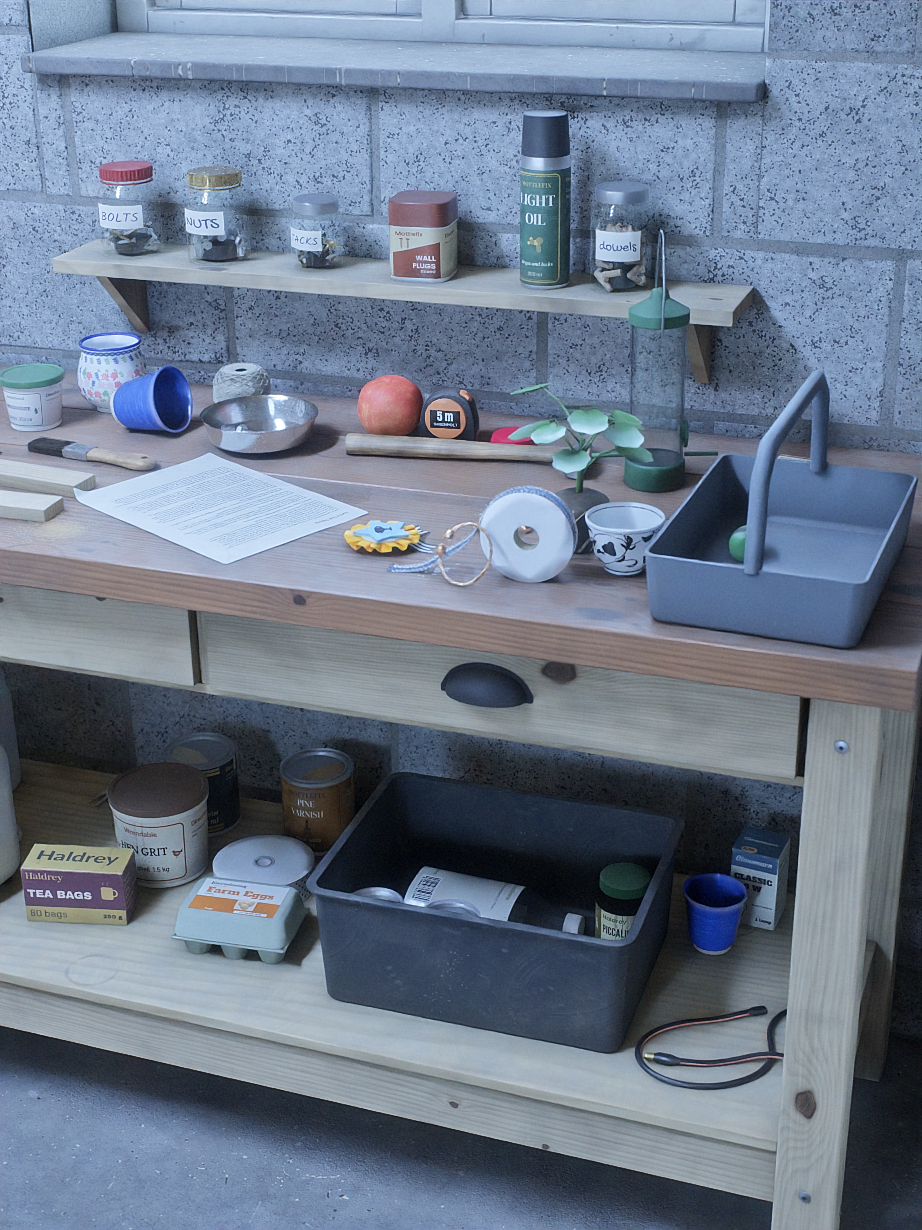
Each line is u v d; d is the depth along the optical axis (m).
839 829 1.869
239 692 2.071
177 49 2.482
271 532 2.062
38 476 2.196
